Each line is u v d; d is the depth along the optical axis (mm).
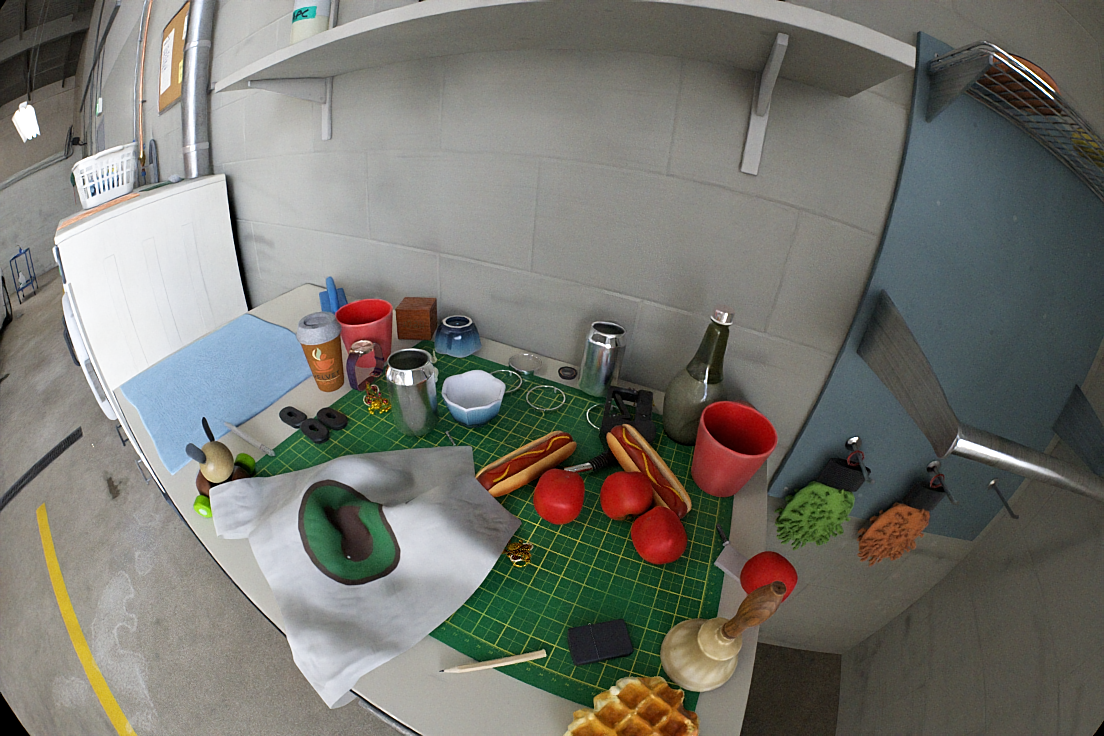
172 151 1083
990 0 156
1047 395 347
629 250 612
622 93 501
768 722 719
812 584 780
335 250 873
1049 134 184
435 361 681
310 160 779
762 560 346
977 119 275
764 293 557
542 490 416
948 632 477
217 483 356
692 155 508
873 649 733
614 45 428
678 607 349
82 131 2839
